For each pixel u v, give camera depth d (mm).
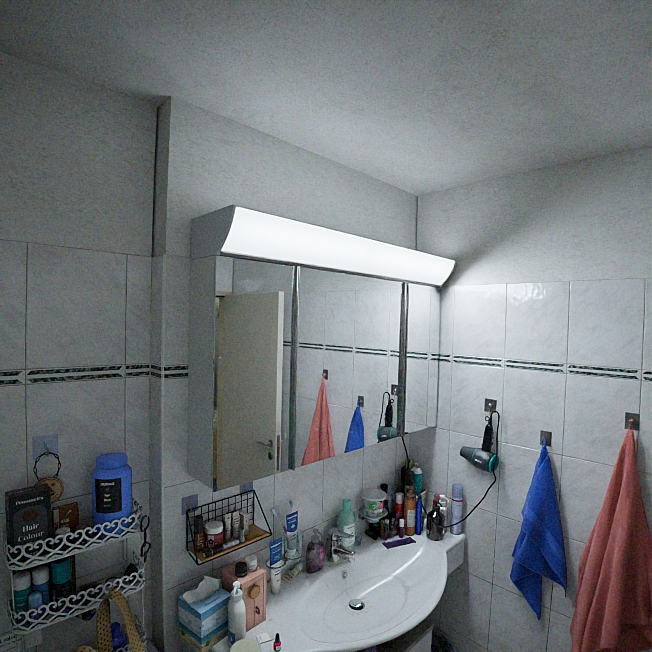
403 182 1896
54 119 1044
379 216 1884
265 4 816
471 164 1648
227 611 1204
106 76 1073
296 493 1570
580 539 1533
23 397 1015
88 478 1129
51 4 801
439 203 1997
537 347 1662
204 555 1198
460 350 1909
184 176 1220
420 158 1608
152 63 1018
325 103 1213
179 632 1192
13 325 995
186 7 823
